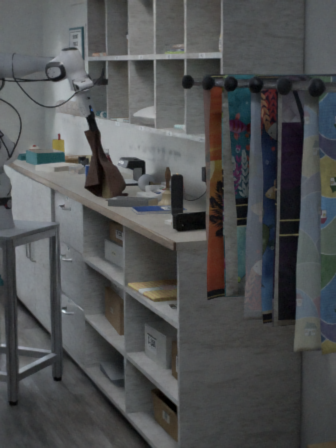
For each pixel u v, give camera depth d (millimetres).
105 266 4368
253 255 2233
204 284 3391
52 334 4790
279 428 3566
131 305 3993
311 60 3365
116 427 4207
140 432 3879
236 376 3481
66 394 4631
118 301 4283
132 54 4292
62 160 5900
